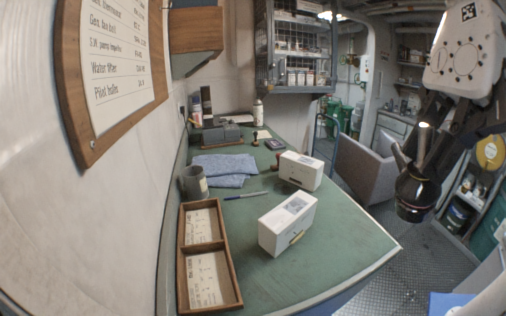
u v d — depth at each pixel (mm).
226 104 1482
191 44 665
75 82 105
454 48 66
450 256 775
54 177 86
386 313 631
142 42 288
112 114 185
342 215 449
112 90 183
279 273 312
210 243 351
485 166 632
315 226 425
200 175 500
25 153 53
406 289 731
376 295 784
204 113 1341
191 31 639
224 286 280
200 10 606
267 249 358
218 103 1458
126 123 231
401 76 1939
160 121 494
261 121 1153
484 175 870
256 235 410
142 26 275
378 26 1526
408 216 123
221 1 1092
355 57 2763
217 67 1329
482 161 694
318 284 279
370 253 322
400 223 1331
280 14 1041
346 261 317
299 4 976
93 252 113
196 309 211
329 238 384
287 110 1671
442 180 93
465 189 841
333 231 402
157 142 442
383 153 1636
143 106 310
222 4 1107
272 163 738
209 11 620
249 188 588
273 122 1681
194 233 404
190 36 648
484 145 666
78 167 124
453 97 89
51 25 57
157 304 184
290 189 574
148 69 342
